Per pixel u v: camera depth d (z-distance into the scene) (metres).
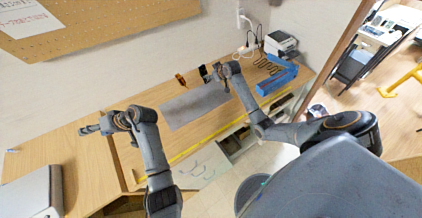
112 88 0.644
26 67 0.452
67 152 0.564
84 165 0.537
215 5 0.655
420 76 1.451
